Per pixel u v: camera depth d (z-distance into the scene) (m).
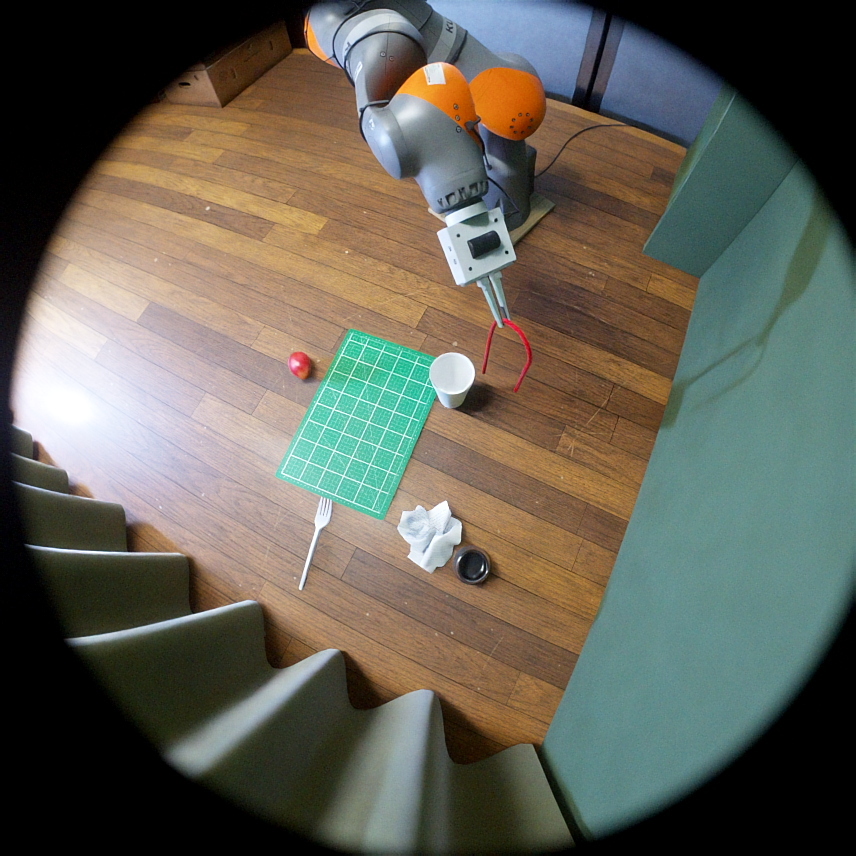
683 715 0.437
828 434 0.412
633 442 0.970
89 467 0.952
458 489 0.936
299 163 1.268
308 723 0.557
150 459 0.959
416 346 1.051
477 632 0.843
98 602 0.571
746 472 0.553
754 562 0.455
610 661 0.687
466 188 0.536
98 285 1.132
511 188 1.028
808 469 0.426
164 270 1.140
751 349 0.677
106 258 1.166
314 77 1.438
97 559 0.595
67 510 0.706
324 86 1.413
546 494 0.932
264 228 1.180
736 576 0.476
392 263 1.132
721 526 0.559
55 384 1.027
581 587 0.869
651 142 1.307
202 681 0.572
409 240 1.157
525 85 0.745
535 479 0.943
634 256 1.141
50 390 1.022
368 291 1.103
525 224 1.157
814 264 0.547
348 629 0.844
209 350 1.051
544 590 0.868
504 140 0.947
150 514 0.917
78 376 1.034
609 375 1.024
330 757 0.566
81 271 1.155
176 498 0.929
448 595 0.866
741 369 0.688
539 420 0.987
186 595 0.825
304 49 1.527
